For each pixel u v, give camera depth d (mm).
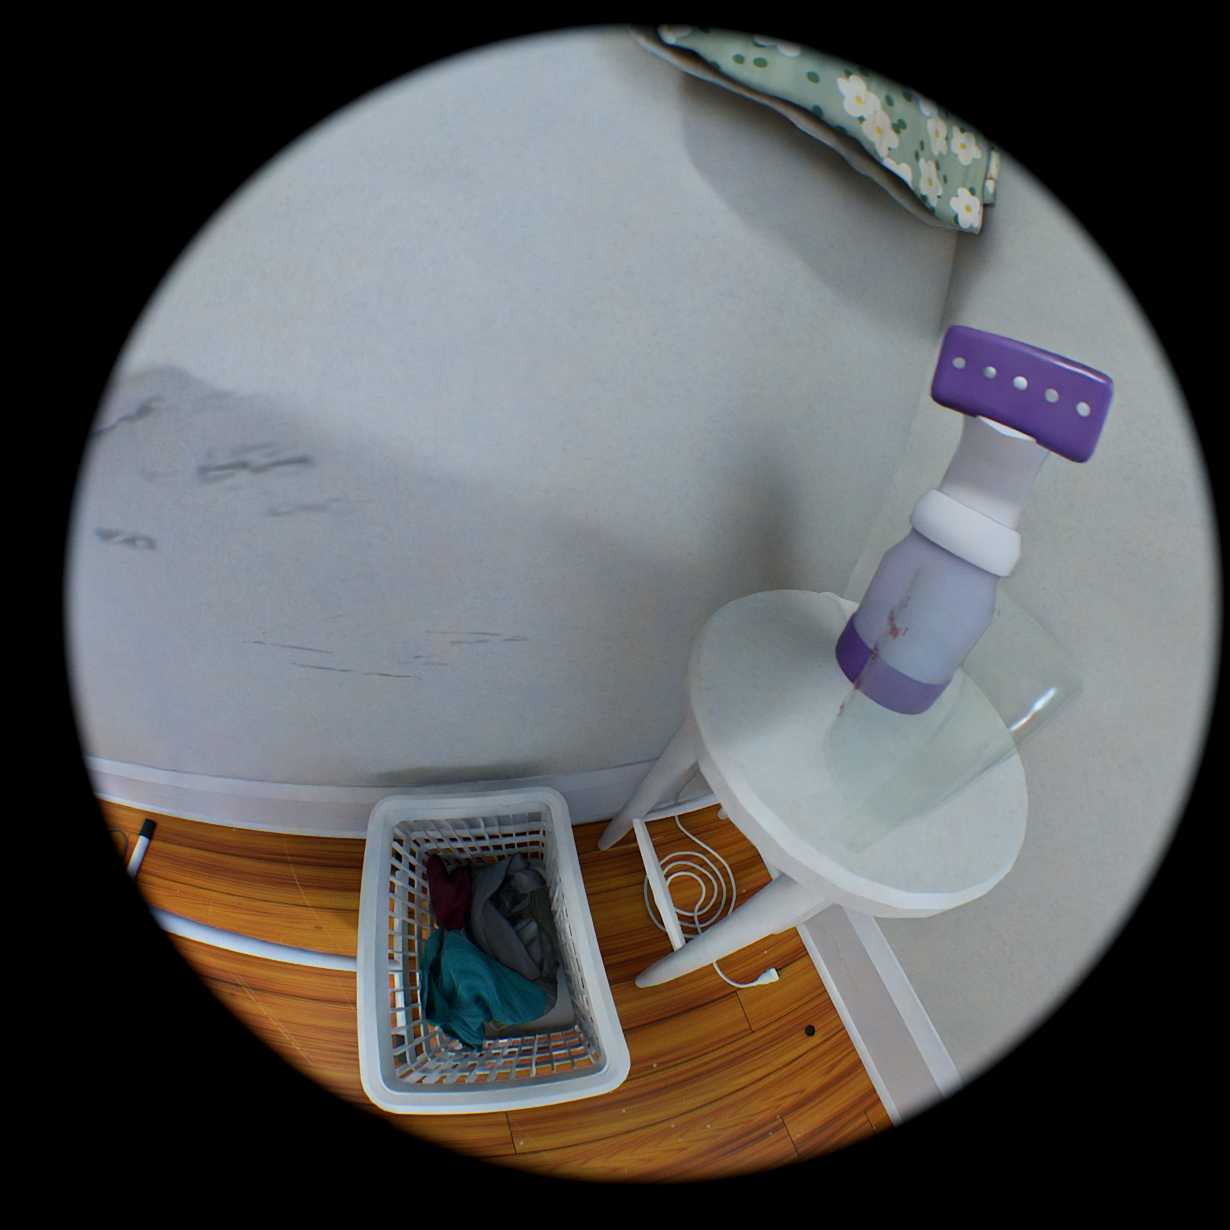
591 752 527
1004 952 171
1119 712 139
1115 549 146
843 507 386
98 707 170
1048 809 186
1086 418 72
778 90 80
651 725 527
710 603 412
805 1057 280
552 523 301
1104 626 159
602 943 454
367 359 177
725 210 176
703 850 630
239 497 184
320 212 98
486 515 278
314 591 256
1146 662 120
